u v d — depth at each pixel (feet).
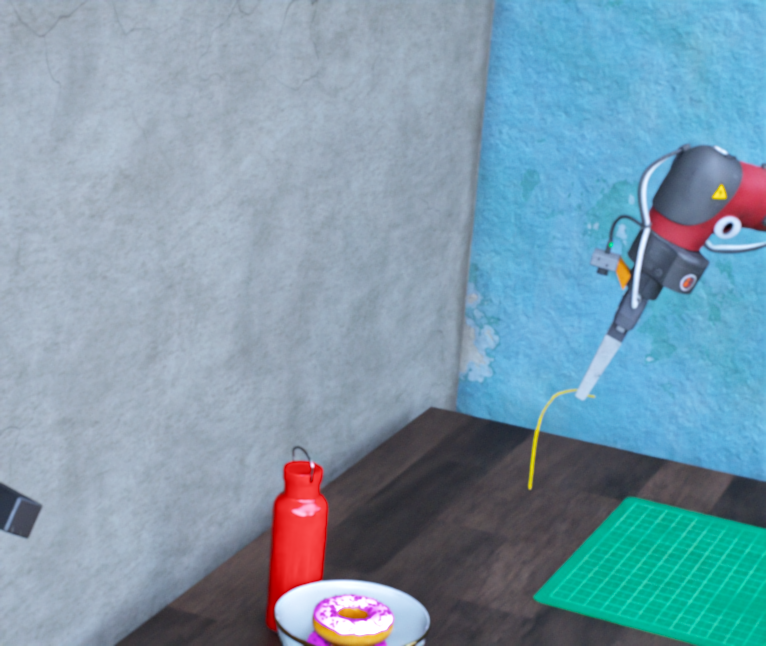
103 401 7.791
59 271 7.284
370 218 9.971
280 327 9.212
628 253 7.980
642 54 10.701
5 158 6.806
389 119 9.944
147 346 8.040
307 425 9.747
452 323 11.445
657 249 7.847
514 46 11.031
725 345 10.912
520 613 8.424
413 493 9.677
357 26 9.349
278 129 8.774
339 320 9.859
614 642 8.220
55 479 7.565
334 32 9.122
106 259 7.588
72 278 7.381
